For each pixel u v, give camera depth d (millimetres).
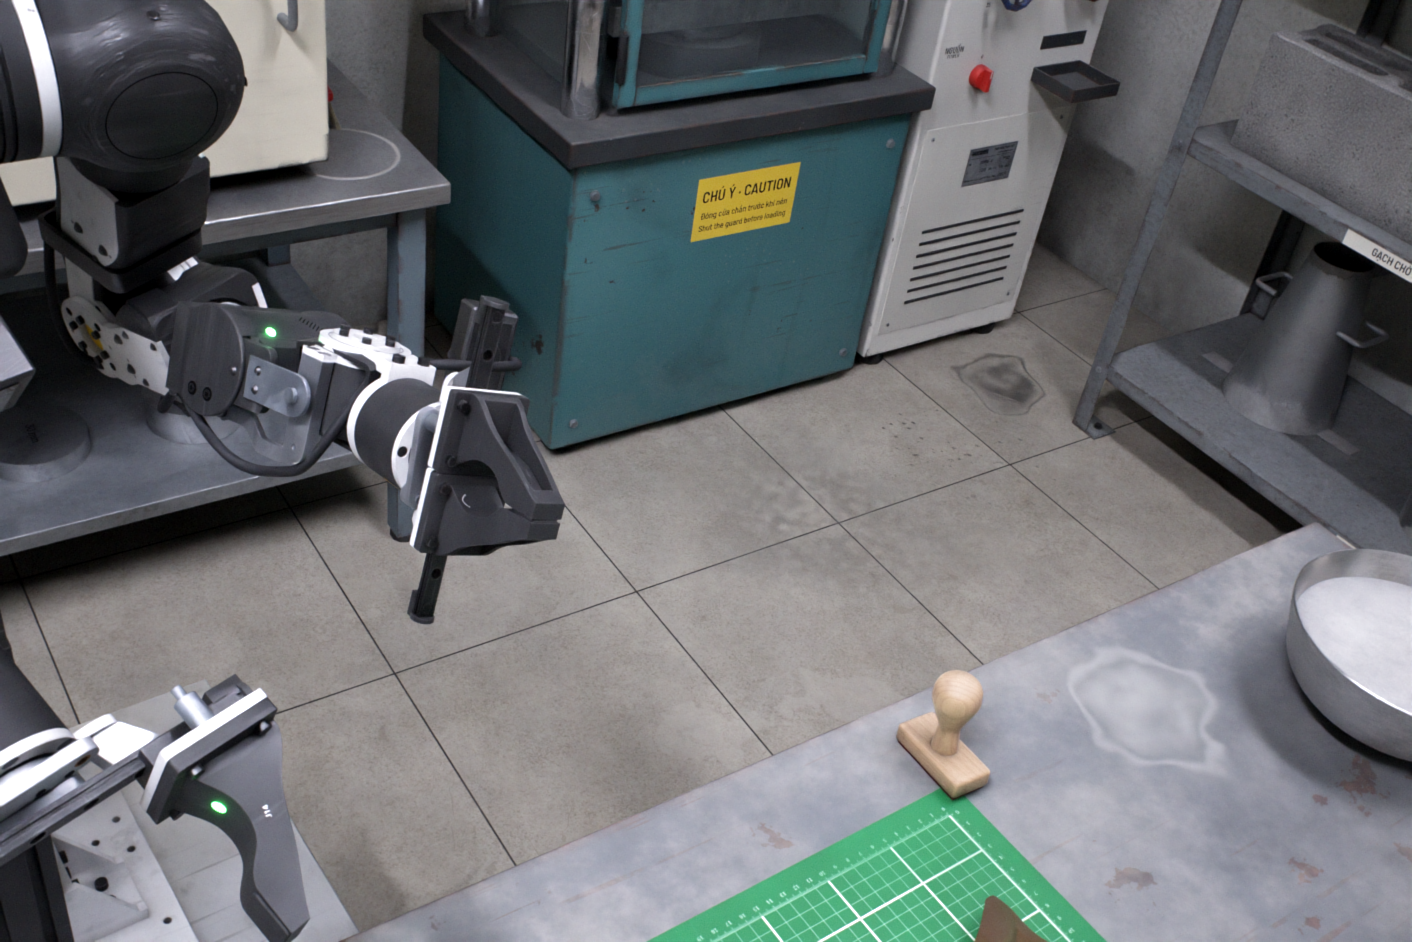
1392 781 992
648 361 2436
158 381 900
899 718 978
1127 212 3119
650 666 2108
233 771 508
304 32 1701
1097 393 2694
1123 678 1038
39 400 2087
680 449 2536
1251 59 2779
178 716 1316
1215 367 2705
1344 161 2221
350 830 1813
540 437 2447
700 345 2484
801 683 2121
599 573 2253
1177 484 2651
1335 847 937
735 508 2426
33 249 1625
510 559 2252
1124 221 3131
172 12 733
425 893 1755
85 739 481
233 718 509
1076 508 2552
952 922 848
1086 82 2611
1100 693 1023
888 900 855
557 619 2160
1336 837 944
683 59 2274
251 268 2442
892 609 2277
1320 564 1055
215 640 2036
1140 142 3045
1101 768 966
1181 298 3055
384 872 1771
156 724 1306
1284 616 1117
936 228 2683
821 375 2717
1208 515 2587
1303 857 927
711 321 2465
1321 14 2637
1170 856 913
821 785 922
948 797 924
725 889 849
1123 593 2383
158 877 1170
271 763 516
